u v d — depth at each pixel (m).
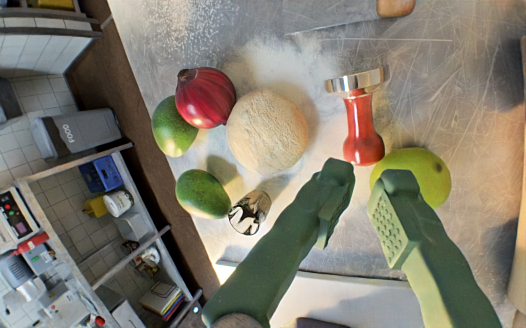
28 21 1.106
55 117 1.437
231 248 0.399
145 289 2.428
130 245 2.168
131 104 1.720
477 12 0.143
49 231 1.255
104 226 2.133
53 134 1.414
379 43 0.184
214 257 0.437
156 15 0.275
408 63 0.180
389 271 0.270
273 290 0.063
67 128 1.504
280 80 0.238
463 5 0.146
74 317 1.500
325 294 0.318
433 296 0.061
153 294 2.227
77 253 1.876
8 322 1.309
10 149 1.513
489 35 0.145
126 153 2.033
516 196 0.176
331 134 0.237
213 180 0.310
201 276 2.315
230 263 0.410
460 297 0.054
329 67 0.211
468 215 0.203
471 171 0.188
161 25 0.278
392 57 0.184
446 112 0.181
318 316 0.346
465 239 0.213
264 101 0.218
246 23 0.229
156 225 2.314
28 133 1.637
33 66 1.535
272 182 0.298
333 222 0.090
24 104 1.617
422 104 0.188
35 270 1.325
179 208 1.979
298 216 0.086
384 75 0.156
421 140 0.199
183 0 0.249
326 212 0.085
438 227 0.077
